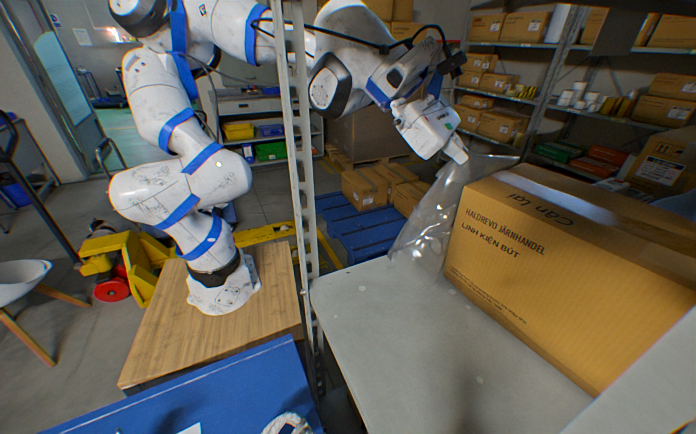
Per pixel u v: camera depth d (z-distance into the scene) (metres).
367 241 2.185
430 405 0.364
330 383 1.422
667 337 0.066
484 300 0.480
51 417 1.274
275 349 0.533
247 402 0.455
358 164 3.863
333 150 3.901
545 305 0.393
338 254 2.263
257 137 3.460
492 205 0.413
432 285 0.541
